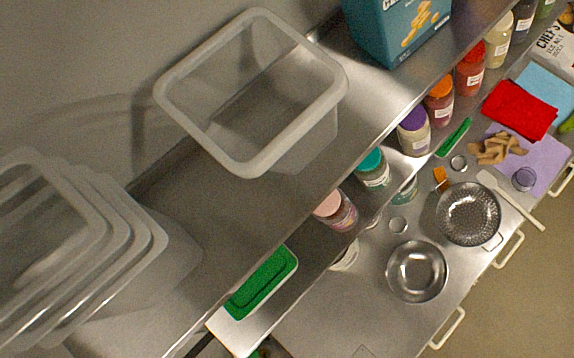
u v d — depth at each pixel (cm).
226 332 92.9
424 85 74.8
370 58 76.7
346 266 133.1
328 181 68.2
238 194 67.2
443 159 150.9
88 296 44.5
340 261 121.7
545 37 175.8
